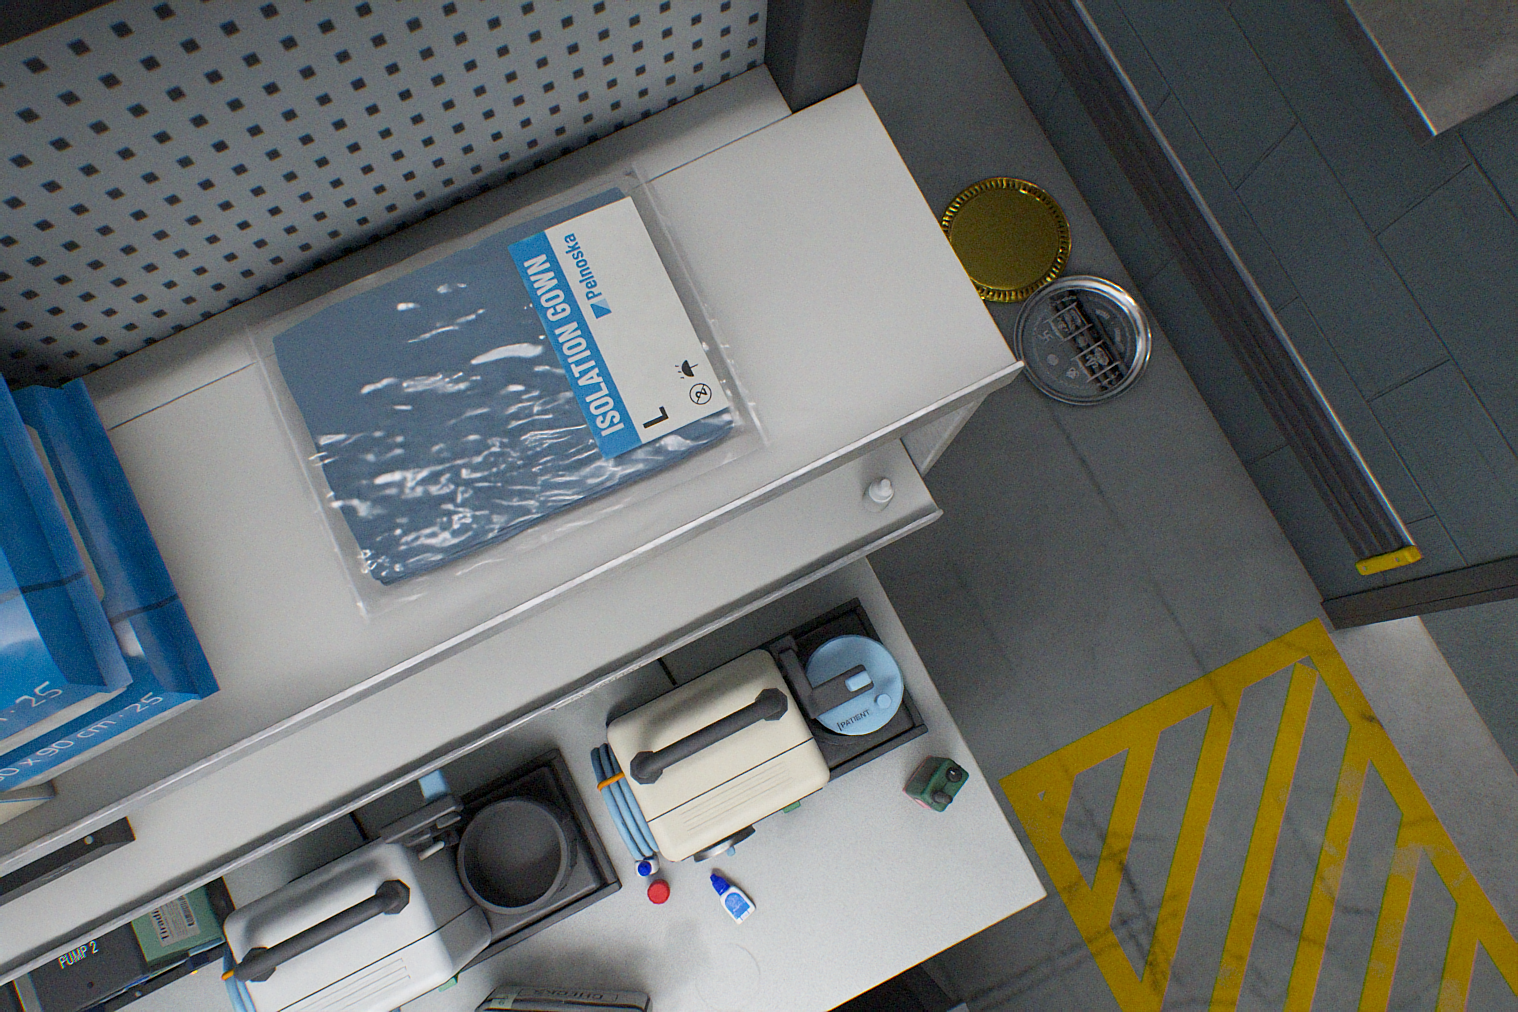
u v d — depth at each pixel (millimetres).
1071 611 2301
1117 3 2031
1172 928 2195
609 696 1382
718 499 676
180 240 615
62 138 509
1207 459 2353
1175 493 2341
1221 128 1925
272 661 661
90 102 498
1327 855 2216
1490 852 2214
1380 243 1709
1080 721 2263
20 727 516
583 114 683
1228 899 2204
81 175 536
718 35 673
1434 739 2251
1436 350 1703
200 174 574
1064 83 2313
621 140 715
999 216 2436
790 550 995
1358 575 2152
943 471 2352
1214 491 2342
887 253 702
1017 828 2229
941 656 2286
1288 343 2014
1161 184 2113
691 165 712
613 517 674
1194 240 2108
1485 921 2194
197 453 682
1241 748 2253
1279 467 2231
